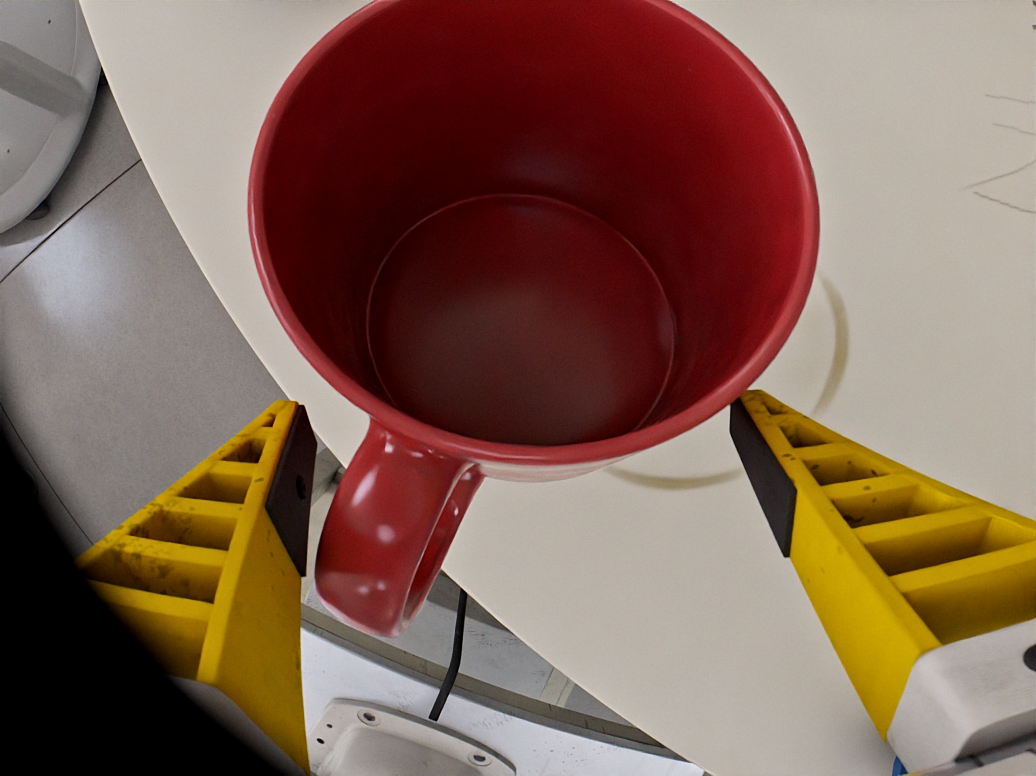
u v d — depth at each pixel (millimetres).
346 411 230
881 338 314
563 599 241
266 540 69
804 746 254
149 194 831
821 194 318
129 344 766
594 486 258
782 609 271
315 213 117
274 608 63
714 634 258
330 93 108
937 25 356
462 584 228
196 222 221
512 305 180
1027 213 352
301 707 56
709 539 269
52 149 707
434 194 176
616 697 235
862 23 342
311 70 98
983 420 322
